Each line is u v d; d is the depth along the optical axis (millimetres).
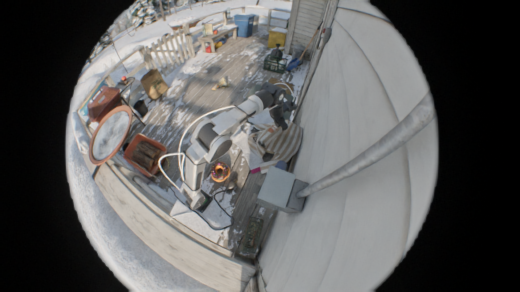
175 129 1708
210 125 342
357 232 108
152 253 607
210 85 2162
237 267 359
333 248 140
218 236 521
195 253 372
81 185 729
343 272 89
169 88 2146
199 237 631
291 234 299
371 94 168
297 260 197
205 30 2419
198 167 342
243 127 798
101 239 482
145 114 1834
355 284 64
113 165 781
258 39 3376
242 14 2805
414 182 58
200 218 554
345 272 86
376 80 160
